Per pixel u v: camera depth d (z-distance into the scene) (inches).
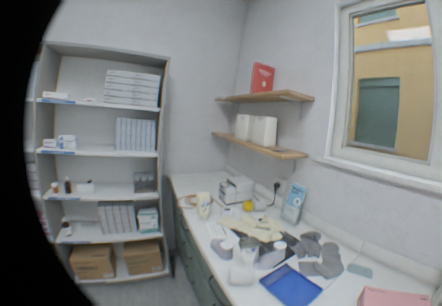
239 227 29.42
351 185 27.24
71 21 25.18
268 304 14.25
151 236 38.67
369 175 24.88
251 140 42.99
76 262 23.56
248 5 60.64
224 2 54.70
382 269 18.88
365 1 26.57
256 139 40.97
